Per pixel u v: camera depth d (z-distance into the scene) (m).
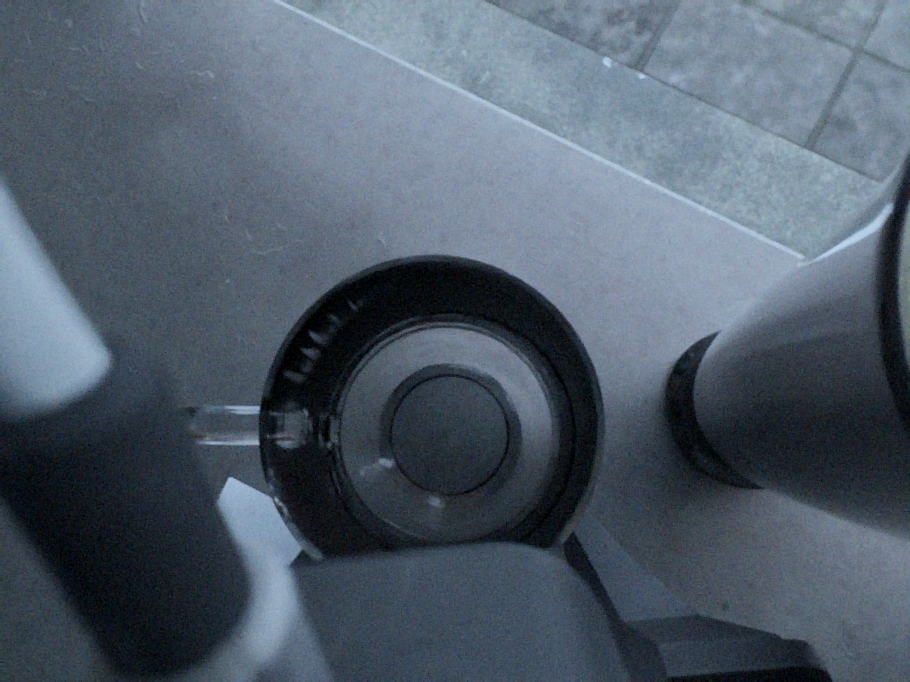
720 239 0.230
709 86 1.038
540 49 1.069
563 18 1.079
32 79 0.260
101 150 0.252
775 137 1.015
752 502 0.212
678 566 0.210
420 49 1.082
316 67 0.253
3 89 0.260
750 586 0.208
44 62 0.261
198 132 0.251
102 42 0.261
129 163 0.250
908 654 0.201
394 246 0.237
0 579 0.222
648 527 0.213
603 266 0.231
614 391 0.222
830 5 1.056
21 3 0.267
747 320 0.148
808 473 0.123
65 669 0.215
